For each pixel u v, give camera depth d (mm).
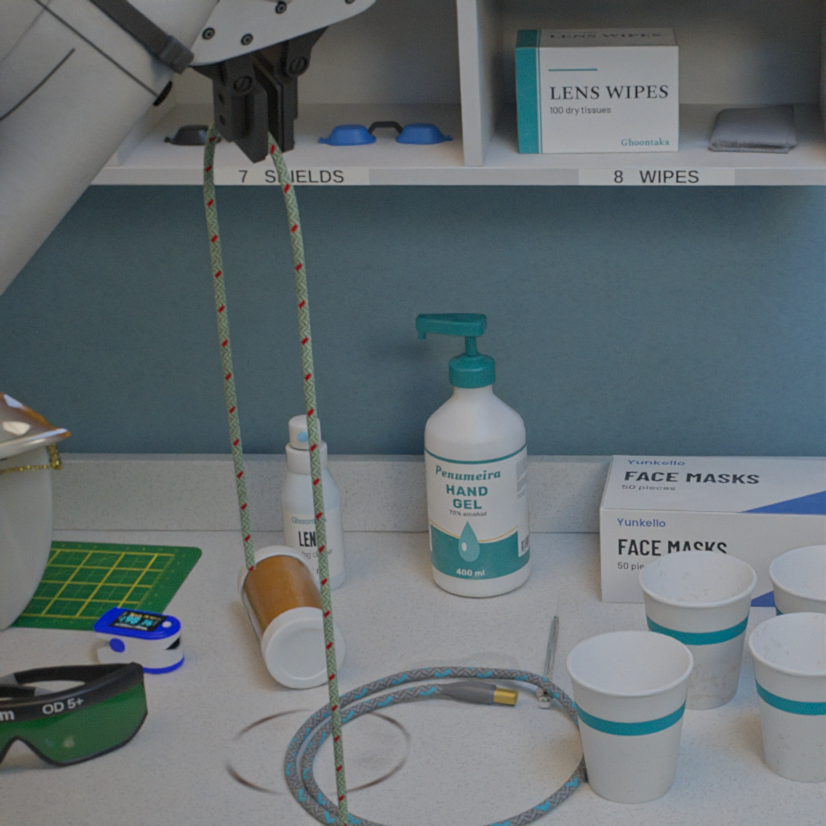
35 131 460
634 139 1345
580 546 1567
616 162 1328
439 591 1502
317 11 855
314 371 1568
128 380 1576
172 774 1284
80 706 1279
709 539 1457
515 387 1570
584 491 1571
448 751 1306
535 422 1582
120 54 457
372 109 1454
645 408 1574
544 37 1344
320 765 1292
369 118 1432
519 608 1478
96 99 460
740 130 1368
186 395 1580
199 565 1543
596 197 1503
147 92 470
